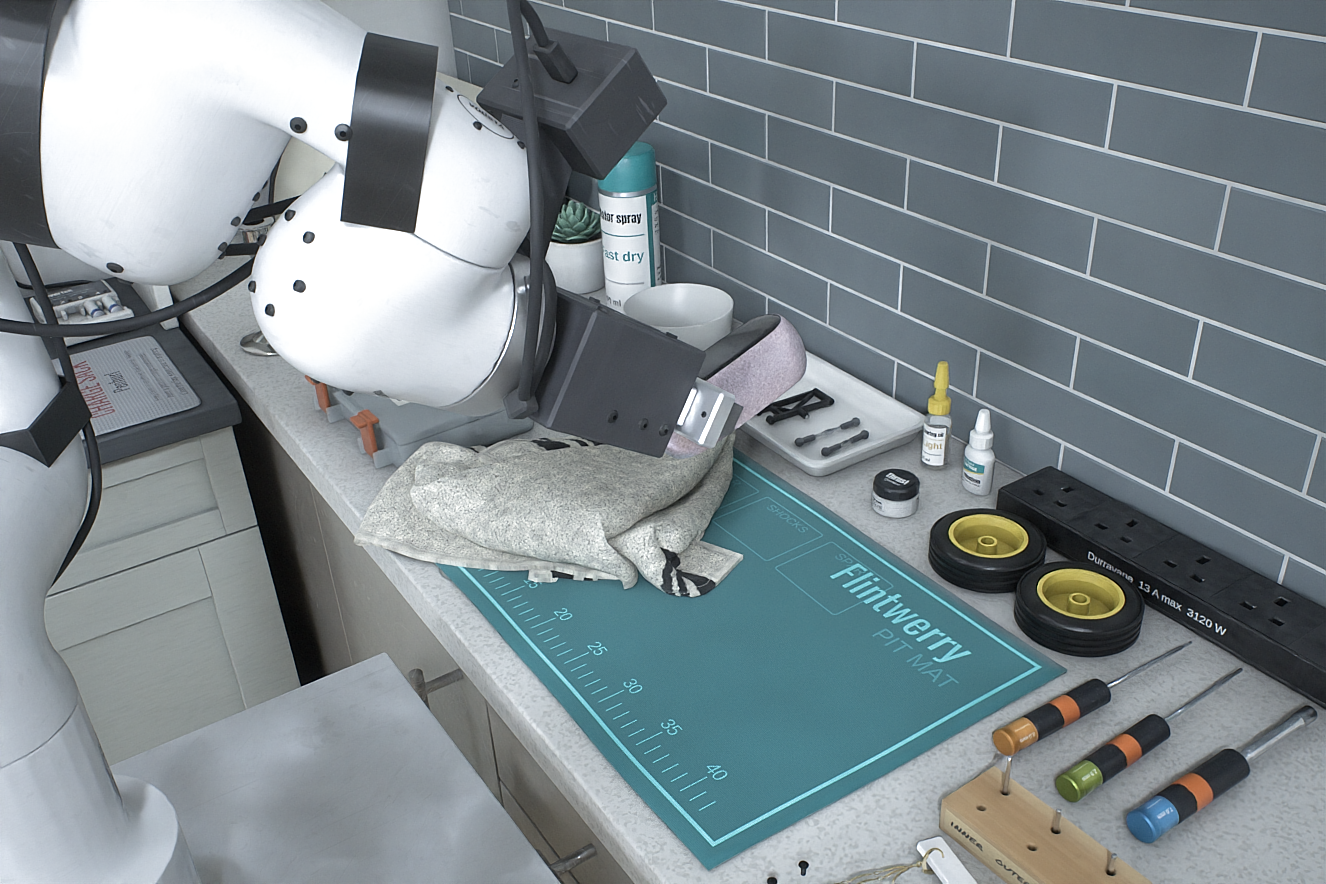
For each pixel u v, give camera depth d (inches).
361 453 44.85
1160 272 34.00
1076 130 34.86
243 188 17.22
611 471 39.06
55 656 22.02
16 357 22.97
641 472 39.23
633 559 35.89
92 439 24.48
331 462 44.38
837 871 27.28
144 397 51.15
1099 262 35.67
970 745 30.46
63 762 22.18
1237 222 31.52
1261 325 31.89
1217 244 32.28
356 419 43.32
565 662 33.84
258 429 56.48
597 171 19.56
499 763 39.26
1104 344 36.56
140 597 53.48
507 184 17.57
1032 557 35.44
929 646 33.66
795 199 46.97
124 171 16.14
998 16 35.90
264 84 15.90
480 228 17.50
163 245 17.01
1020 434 40.72
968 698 31.79
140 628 54.44
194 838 28.59
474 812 28.86
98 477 24.70
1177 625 34.07
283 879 27.40
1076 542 36.30
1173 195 32.86
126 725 56.10
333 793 29.62
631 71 19.20
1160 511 36.73
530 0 59.87
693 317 52.06
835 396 46.66
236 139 16.45
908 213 41.95
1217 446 34.26
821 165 44.99
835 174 44.48
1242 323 32.34
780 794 29.22
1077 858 26.10
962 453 42.72
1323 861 26.86
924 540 38.25
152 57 15.52
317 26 16.32
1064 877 25.69
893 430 44.17
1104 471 38.11
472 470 39.24
